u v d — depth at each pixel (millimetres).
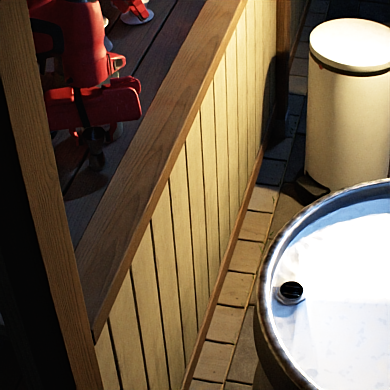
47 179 977
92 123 1619
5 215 954
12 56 836
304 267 1474
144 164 1510
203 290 2184
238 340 2414
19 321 1094
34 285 1030
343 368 1297
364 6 3941
